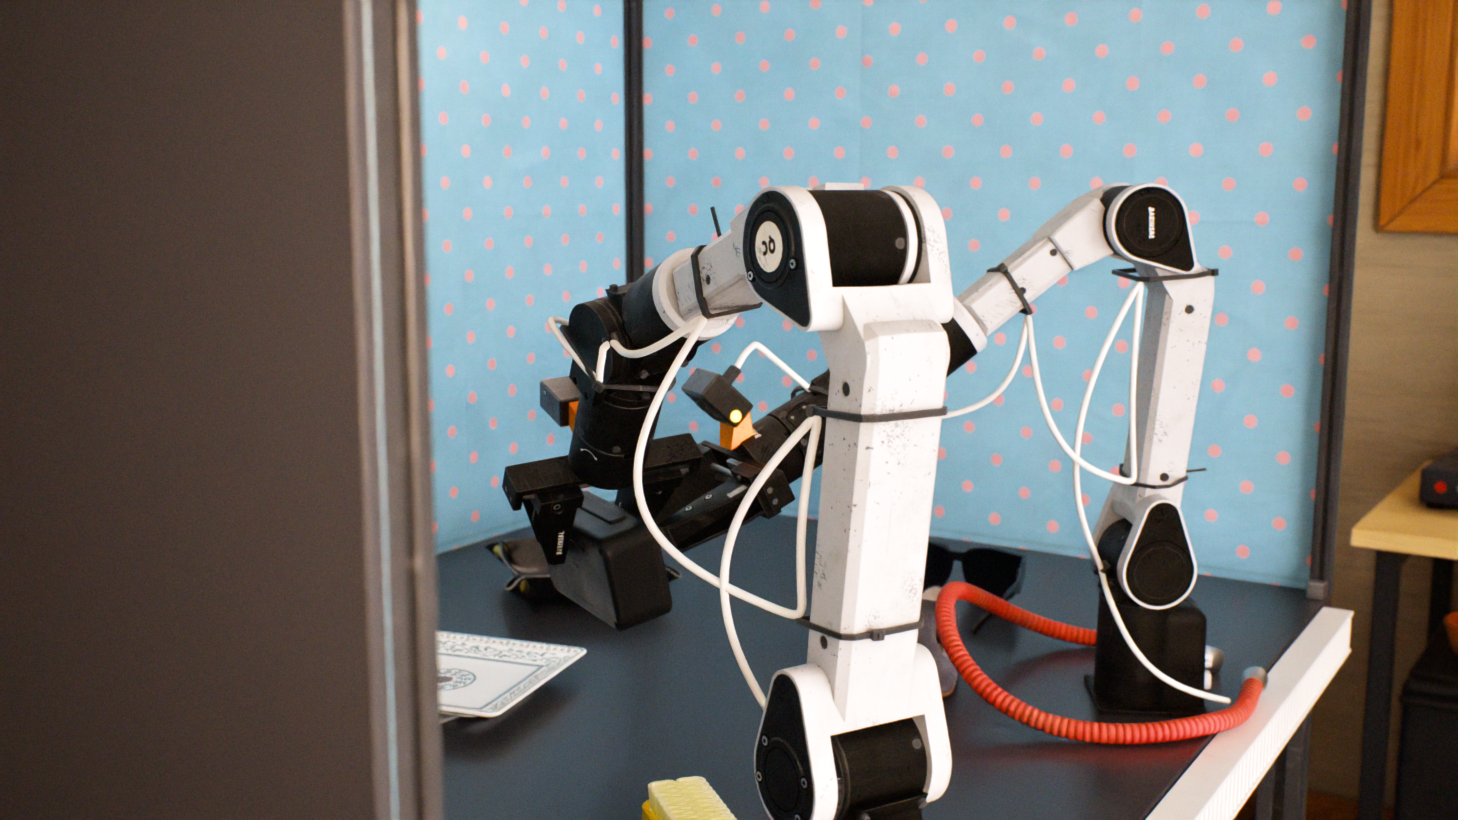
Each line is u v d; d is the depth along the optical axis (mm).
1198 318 1202
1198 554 1673
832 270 756
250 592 417
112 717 460
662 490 1115
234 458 413
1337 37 1525
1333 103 1535
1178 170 1629
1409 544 2051
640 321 939
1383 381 2633
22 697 486
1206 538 1665
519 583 1504
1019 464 1775
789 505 1958
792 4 1859
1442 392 2582
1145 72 1634
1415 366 2601
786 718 790
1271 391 1606
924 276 782
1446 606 2556
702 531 1132
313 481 397
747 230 786
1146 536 1208
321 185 380
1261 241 1592
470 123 1746
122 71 417
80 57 426
